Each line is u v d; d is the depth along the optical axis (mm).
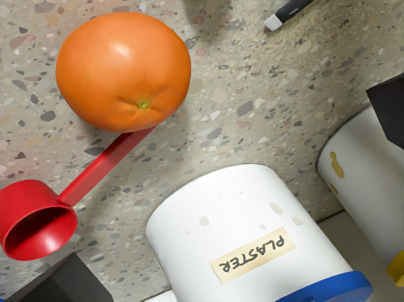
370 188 413
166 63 223
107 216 394
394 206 395
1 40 229
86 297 65
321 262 357
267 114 377
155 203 410
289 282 340
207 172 407
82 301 63
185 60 236
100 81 217
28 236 327
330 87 386
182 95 241
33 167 310
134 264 487
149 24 225
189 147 368
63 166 323
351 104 421
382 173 406
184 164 383
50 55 249
